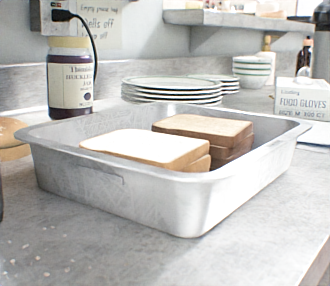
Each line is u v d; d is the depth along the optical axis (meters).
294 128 0.523
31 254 0.332
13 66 0.858
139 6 1.212
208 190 0.350
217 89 0.977
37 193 0.457
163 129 0.531
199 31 1.449
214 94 0.969
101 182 0.399
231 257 0.338
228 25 1.381
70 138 0.520
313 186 0.507
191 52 1.483
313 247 0.359
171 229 0.366
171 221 0.362
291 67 2.428
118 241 0.358
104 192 0.402
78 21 1.022
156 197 0.363
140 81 1.069
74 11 1.008
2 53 0.863
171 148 0.436
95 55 0.872
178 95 0.958
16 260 0.323
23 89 0.888
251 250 0.350
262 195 0.473
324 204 0.453
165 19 1.314
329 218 0.418
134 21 1.204
